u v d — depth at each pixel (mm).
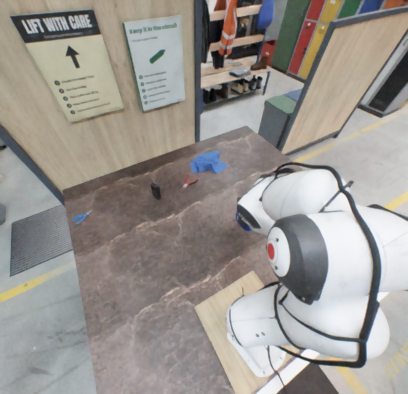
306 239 238
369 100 3310
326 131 2706
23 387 1335
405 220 265
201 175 1304
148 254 975
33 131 1036
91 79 981
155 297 854
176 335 770
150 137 1410
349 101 2440
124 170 1342
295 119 2139
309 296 253
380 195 2297
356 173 2520
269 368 693
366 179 2454
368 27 1715
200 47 1138
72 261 1850
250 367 696
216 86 3797
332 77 1947
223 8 2881
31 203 2279
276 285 536
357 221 247
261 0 3047
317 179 315
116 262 951
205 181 1271
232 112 3472
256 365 697
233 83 3874
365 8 2961
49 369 1386
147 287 880
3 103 908
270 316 401
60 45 849
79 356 1424
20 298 1664
